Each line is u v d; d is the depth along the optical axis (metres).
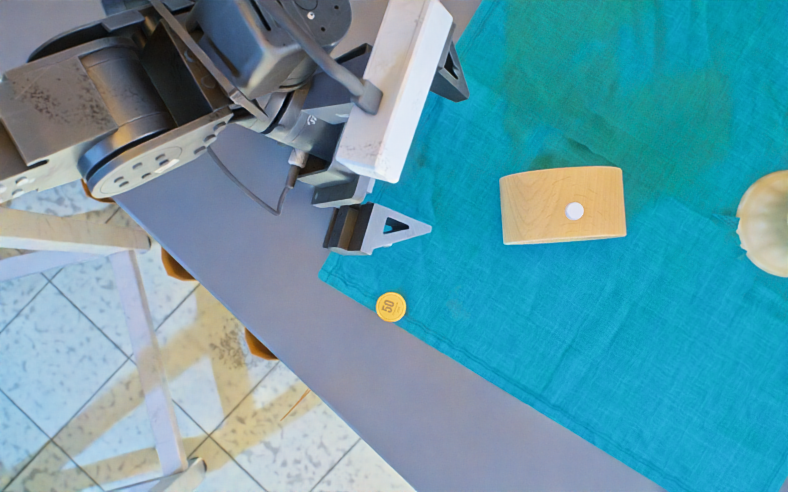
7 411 1.561
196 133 0.467
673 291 0.687
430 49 0.435
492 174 0.690
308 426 1.560
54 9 0.697
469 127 0.692
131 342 1.428
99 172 0.449
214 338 1.566
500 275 0.688
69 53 0.443
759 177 0.690
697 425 0.683
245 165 0.692
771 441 0.683
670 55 0.694
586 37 0.694
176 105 0.488
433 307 0.687
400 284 0.688
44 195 1.575
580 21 0.695
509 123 0.692
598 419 0.684
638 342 0.686
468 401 0.685
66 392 1.563
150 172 0.488
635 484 0.683
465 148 0.691
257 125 0.527
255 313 0.688
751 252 0.681
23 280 1.571
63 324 1.567
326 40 0.465
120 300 1.568
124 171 0.458
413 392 0.686
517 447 0.684
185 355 1.565
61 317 1.567
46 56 0.460
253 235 0.690
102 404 1.562
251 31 0.434
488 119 0.692
